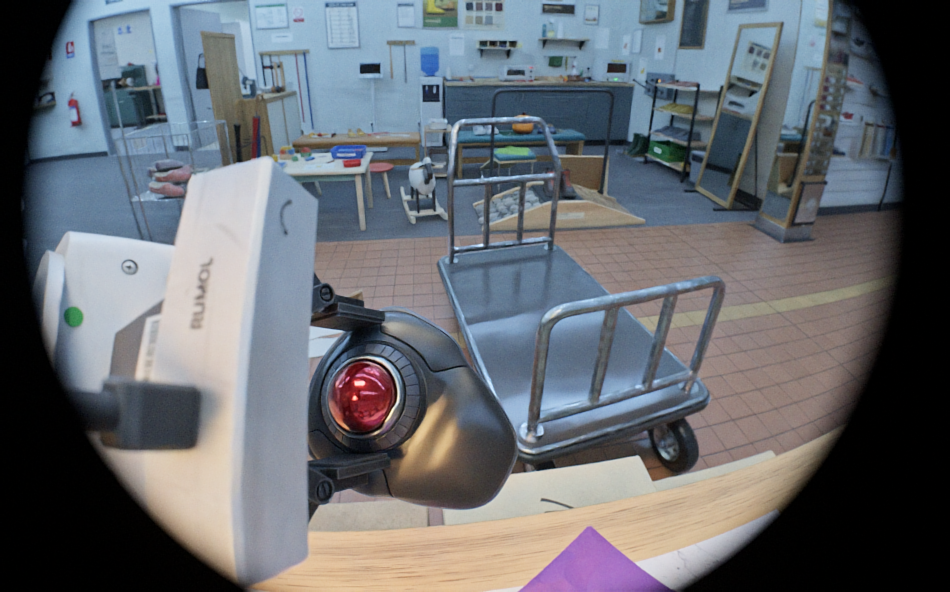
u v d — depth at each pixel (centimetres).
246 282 7.6
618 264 238.9
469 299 155.0
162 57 503.0
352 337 23.7
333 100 554.8
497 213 302.7
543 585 28.1
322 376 22.7
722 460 113.4
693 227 291.5
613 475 54.4
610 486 52.7
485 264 181.3
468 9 528.2
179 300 7.7
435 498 20.3
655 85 433.7
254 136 349.5
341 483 17.3
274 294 8.3
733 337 171.1
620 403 106.0
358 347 22.8
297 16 508.0
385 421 19.6
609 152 528.2
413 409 20.8
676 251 254.2
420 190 292.6
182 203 340.7
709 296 203.7
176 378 6.9
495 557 30.8
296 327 8.8
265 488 6.5
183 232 8.5
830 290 202.0
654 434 117.7
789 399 133.3
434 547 31.7
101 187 389.9
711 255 247.9
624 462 56.3
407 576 29.1
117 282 10.9
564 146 563.3
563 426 99.6
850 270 221.4
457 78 560.7
